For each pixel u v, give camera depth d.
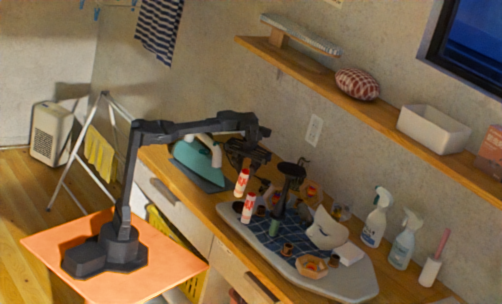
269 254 2.046
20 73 3.902
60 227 2.088
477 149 2.043
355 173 2.473
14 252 3.134
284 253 2.053
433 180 2.191
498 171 1.883
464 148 2.079
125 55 3.824
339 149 2.529
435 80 2.149
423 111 2.147
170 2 2.833
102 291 1.856
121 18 3.830
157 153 2.566
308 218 2.210
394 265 2.206
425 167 2.213
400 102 2.275
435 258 2.114
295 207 2.349
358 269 2.086
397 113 2.233
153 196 2.538
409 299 2.053
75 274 1.875
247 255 2.073
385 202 2.233
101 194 3.824
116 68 3.927
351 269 2.076
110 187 3.920
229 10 3.001
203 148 2.508
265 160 2.013
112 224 2.025
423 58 2.237
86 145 3.401
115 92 3.961
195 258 2.118
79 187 3.833
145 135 1.823
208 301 2.380
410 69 2.227
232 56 3.013
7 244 3.175
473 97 2.038
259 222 2.208
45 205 3.574
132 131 1.855
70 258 1.872
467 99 2.057
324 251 2.137
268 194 2.265
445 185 2.153
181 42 3.339
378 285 2.088
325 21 2.527
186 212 2.359
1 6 3.627
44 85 4.041
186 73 3.326
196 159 2.459
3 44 3.746
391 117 2.179
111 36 3.948
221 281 2.368
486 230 2.038
